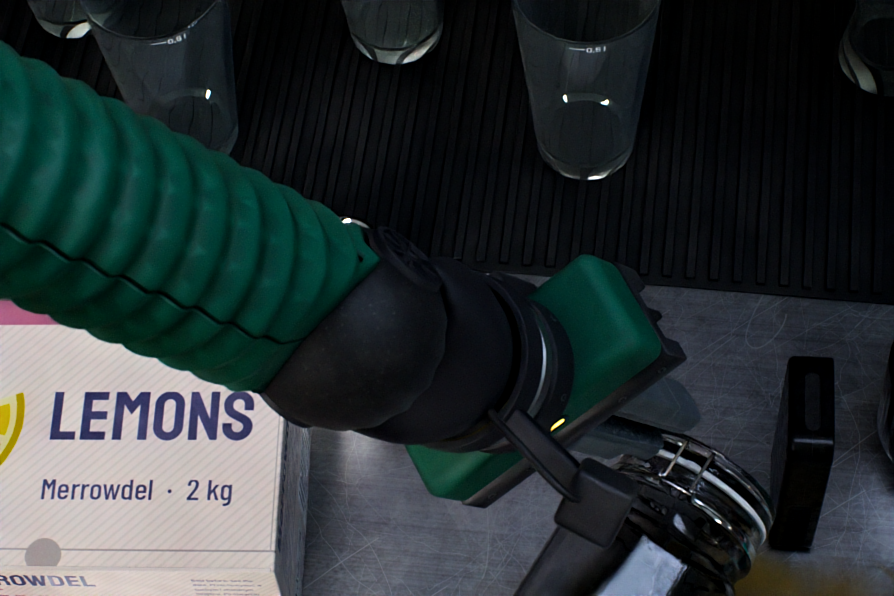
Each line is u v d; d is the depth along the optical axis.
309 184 1.293
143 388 1.103
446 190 1.285
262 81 1.336
